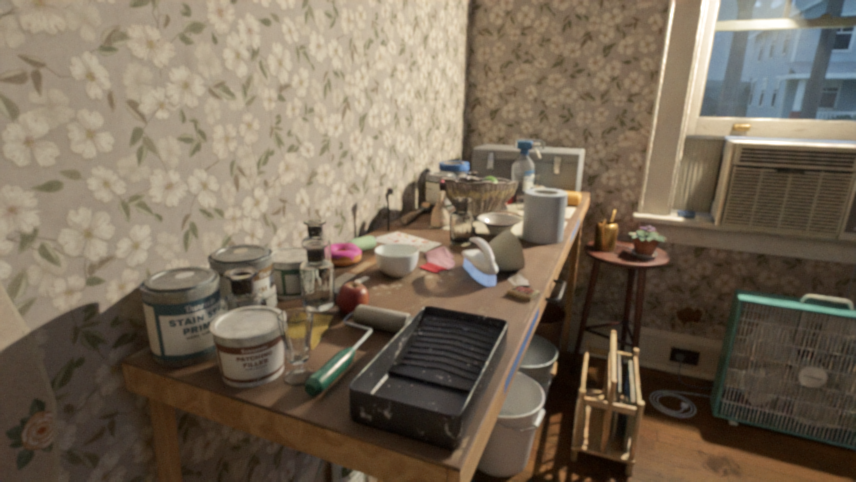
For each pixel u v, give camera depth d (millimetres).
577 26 1986
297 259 959
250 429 659
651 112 1964
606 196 2121
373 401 581
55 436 700
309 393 652
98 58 687
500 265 1099
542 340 1944
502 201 1589
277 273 946
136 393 747
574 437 1616
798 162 1694
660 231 2056
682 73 1869
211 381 688
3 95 589
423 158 1840
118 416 789
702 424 1835
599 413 1793
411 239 1369
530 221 1355
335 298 952
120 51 715
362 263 1166
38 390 670
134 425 819
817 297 1657
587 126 2074
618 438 1663
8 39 587
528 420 1490
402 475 569
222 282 816
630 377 1671
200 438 963
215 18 865
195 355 724
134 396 812
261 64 986
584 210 1907
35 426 673
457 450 560
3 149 596
